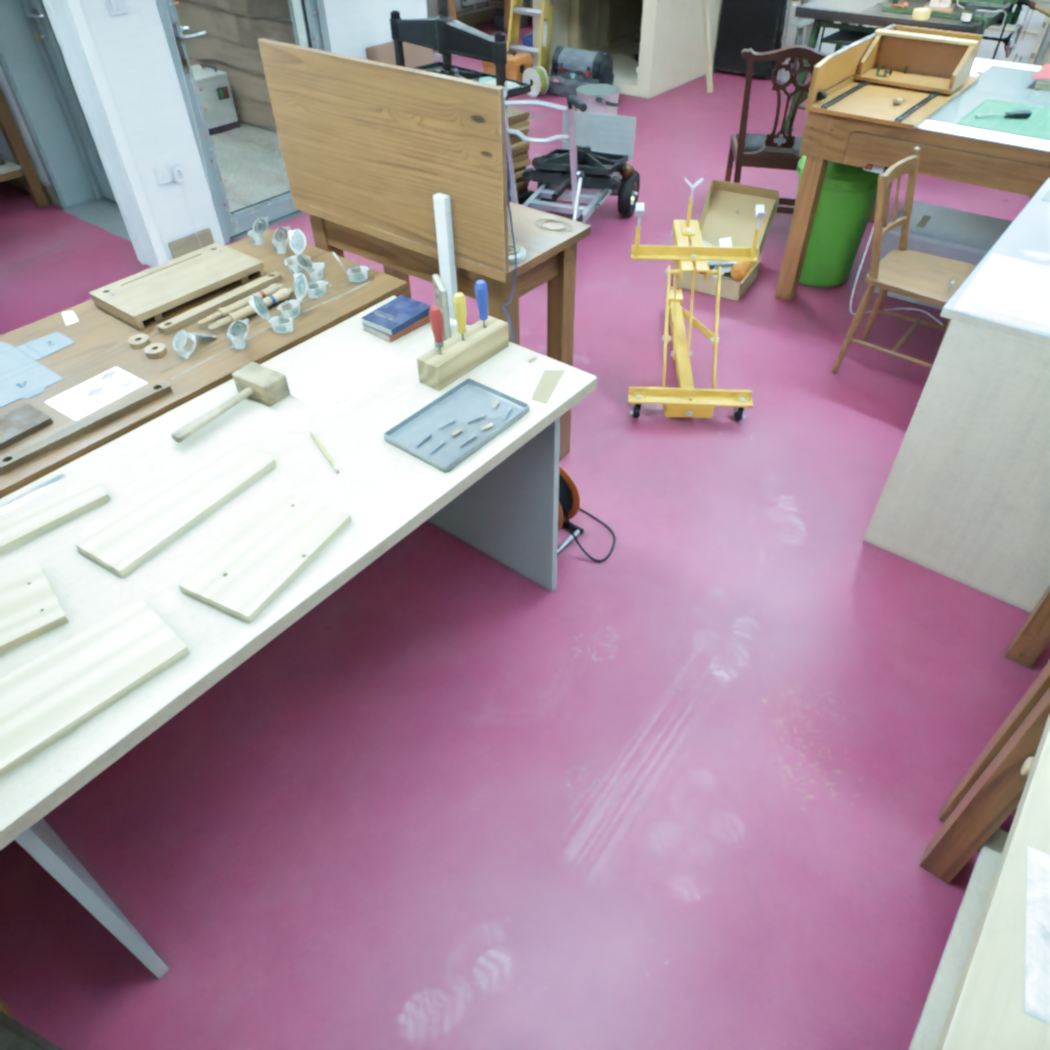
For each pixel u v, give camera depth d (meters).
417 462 1.712
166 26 3.709
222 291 2.332
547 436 2.039
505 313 2.262
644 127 5.954
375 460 1.719
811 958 1.658
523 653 2.264
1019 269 2.191
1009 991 0.833
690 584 2.457
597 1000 1.604
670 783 1.958
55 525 1.566
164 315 2.225
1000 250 2.288
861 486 2.800
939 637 2.291
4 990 1.629
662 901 1.747
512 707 2.128
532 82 6.593
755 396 3.233
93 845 1.856
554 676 2.203
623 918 1.721
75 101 4.537
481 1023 1.576
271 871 1.806
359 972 1.647
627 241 4.398
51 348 2.090
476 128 1.923
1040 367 1.966
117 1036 1.566
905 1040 1.546
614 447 2.986
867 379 3.319
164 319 2.207
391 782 1.968
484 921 1.720
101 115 3.675
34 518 1.562
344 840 1.859
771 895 1.754
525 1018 1.581
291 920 1.726
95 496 1.611
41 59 4.419
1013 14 5.122
